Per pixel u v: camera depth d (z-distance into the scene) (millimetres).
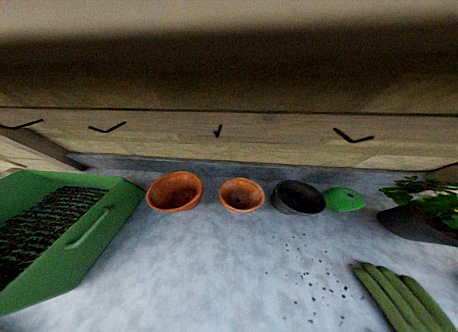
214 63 159
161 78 179
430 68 142
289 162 336
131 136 308
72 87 209
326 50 79
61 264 186
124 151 378
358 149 268
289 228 281
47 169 607
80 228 206
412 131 190
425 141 204
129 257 243
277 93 181
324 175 336
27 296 156
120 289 208
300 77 161
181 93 196
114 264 234
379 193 354
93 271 227
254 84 173
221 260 237
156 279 217
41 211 312
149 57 108
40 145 345
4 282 211
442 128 181
